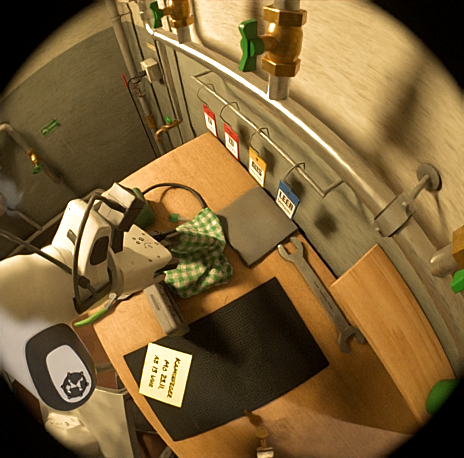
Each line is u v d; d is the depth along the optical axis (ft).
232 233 1.808
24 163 3.141
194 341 1.549
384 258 1.068
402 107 0.583
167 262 1.088
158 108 3.979
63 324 0.585
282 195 1.376
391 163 0.783
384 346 0.901
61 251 0.663
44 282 0.555
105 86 3.218
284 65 0.559
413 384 0.792
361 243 1.262
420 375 0.804
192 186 2.030
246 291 1.684
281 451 1.188
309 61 0.804
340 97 0.810
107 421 1.534
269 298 1.647
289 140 1.340
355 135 0.875
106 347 1.535
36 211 4.167
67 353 0.544
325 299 1.597
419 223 0.787
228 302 1.659
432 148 0.561
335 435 1.202
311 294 1.653
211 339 1.553
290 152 1.408
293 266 1.738
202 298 1.676
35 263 0.564
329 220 1.452
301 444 1.201
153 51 2.286
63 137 3.438
